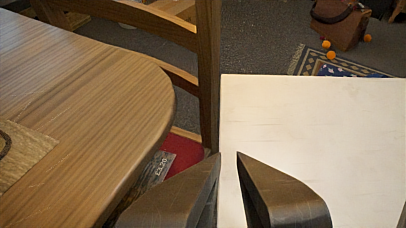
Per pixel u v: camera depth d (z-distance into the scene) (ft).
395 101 0.950
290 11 6.495
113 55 1.025
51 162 0.696
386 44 6.001
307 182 0.675
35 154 0.701
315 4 5.669
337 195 0.662
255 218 0.343
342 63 5.201
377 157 0.762
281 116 0.823
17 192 0.633
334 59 5.261
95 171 0.695
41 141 0.729
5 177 0.650
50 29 1.081
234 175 0.661
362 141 0.797
